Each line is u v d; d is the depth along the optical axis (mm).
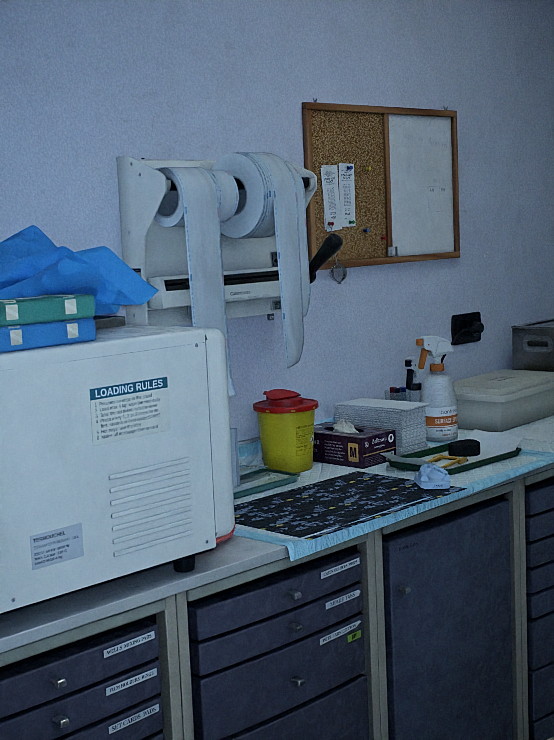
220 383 1921
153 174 2320
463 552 2437
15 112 2224
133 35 2411
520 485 2598
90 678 1765
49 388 1681
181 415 1863
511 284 3453
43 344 1699
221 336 1920
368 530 2196
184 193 2287
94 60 2346
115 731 1807
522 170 3458
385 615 2305
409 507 2273
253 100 2664
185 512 1881
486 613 2515
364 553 2237
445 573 2397
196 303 2326
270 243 2654
